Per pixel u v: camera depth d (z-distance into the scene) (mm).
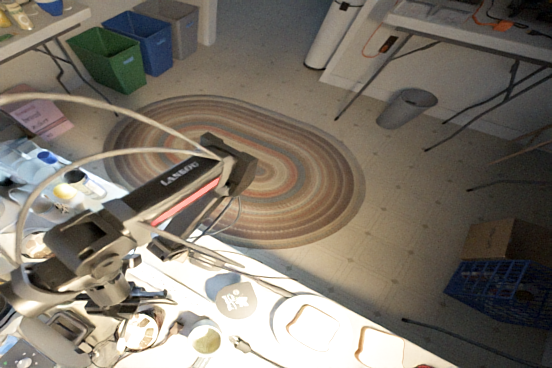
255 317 507
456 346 1089
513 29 983
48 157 423
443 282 1217
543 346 1084
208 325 440
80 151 1645
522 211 1391
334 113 1776
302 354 464
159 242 419
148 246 439
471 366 1054
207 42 2157
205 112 1791
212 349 443
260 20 2379
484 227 1270
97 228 204
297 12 2438
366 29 1493
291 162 1568
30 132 1563
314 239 1326
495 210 1396
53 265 212
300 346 474
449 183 1485
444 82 1533
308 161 1570
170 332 483
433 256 1278
